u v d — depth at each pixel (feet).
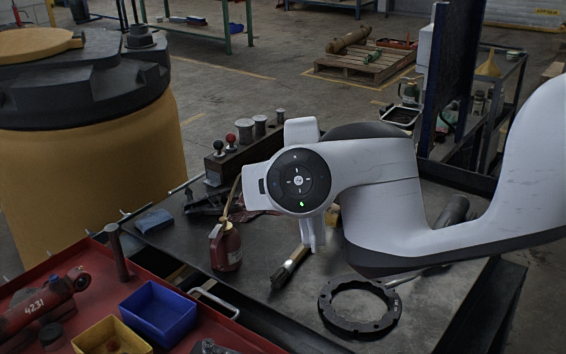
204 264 4.285
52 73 6.940
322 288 3.915
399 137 1.830
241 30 21.417
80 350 3.306
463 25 5.974
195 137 14.108
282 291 3.968
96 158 7.190
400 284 3.989
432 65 5.448
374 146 1.798
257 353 3.488
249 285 4.041
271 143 5.901
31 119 6.749
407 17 25.363
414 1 25.848
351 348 3.461
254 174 2.235
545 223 1.372
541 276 8.758
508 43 20.856
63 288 3.754
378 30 23.383
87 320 3.812
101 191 7.451
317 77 18.065
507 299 4.873
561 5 21.319
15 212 7.738
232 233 4.116
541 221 1.373
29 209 7.539
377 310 3.758
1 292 4.012
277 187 1.752
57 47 7.339
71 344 3.616
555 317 7.941
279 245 4.474
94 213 7.577
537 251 9.336
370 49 19.189
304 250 4.288
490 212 1.484
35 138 6.940
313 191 1.715
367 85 17.187
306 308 3.801
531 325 7.818
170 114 8.116
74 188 7.300
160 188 8.145
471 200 4.984
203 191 5.311
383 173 1.796
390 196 1.794
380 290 3.913
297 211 1.744
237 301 6.102
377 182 1.798
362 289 3.956
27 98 6.573
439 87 5.921
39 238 7.814
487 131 9.676
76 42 7.557
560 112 1.249
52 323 3.633
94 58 7.196
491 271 5.180
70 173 7.173
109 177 7.411
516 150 1.358
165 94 8.031
